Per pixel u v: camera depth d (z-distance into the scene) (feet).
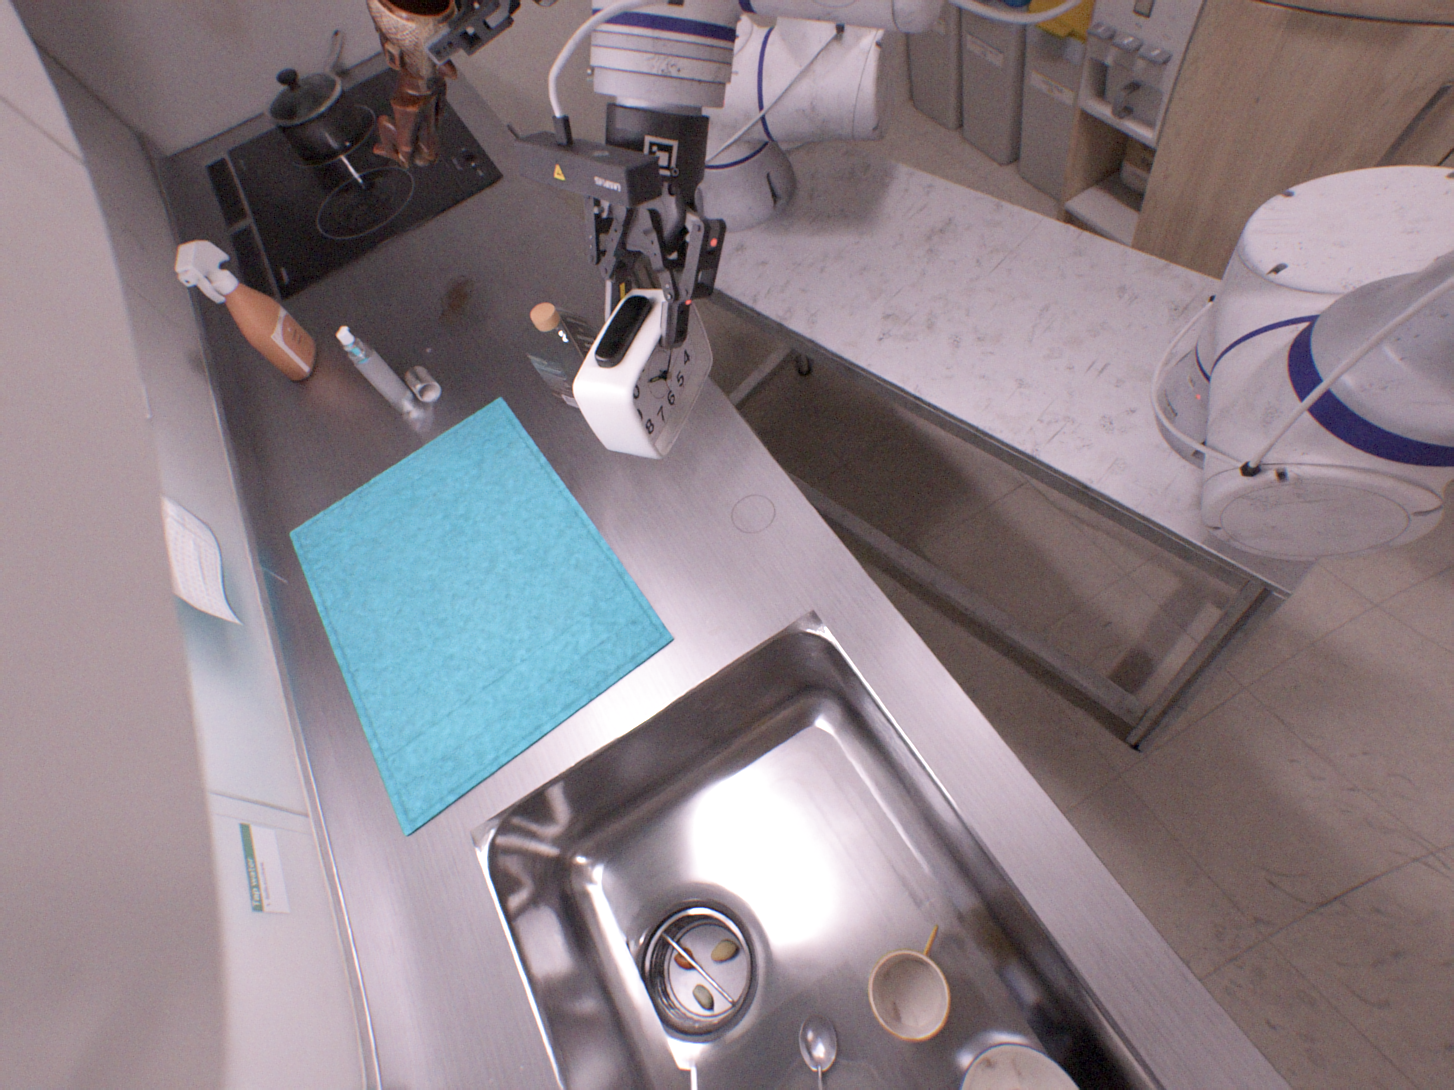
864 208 4.367
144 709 0.595
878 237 4.230
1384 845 4.478
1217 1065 2.041
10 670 0.525
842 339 3.933
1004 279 3.887
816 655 2.986
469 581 3.284
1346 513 2.230
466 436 3.705
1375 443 2.019
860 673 2.727
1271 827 4.591
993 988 2.709
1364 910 4.367
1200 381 2.995
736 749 3.300
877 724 2.842
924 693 2.644
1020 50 6.795
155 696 0.612
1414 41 4.375
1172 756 4.881
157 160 5.504
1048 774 4.991
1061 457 3.332
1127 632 5.316
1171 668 5.138
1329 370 2.024
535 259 4.273
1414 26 4.359
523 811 2.812
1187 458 3.184
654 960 3.161
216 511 3.392
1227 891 4.487
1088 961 2.179
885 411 6.668
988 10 1.854
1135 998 2.120
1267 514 2.338
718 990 2.945
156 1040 0.478
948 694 2.625
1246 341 2.481
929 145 8.221
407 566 3.398
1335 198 2.530
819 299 4.104
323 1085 2.173
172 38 5.414
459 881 2.683
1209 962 4.356
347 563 3.482
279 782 2.698
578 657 2.991
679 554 3.134
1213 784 4.756
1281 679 4.959
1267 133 5.021
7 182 0.942
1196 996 2.100
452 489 3.561
